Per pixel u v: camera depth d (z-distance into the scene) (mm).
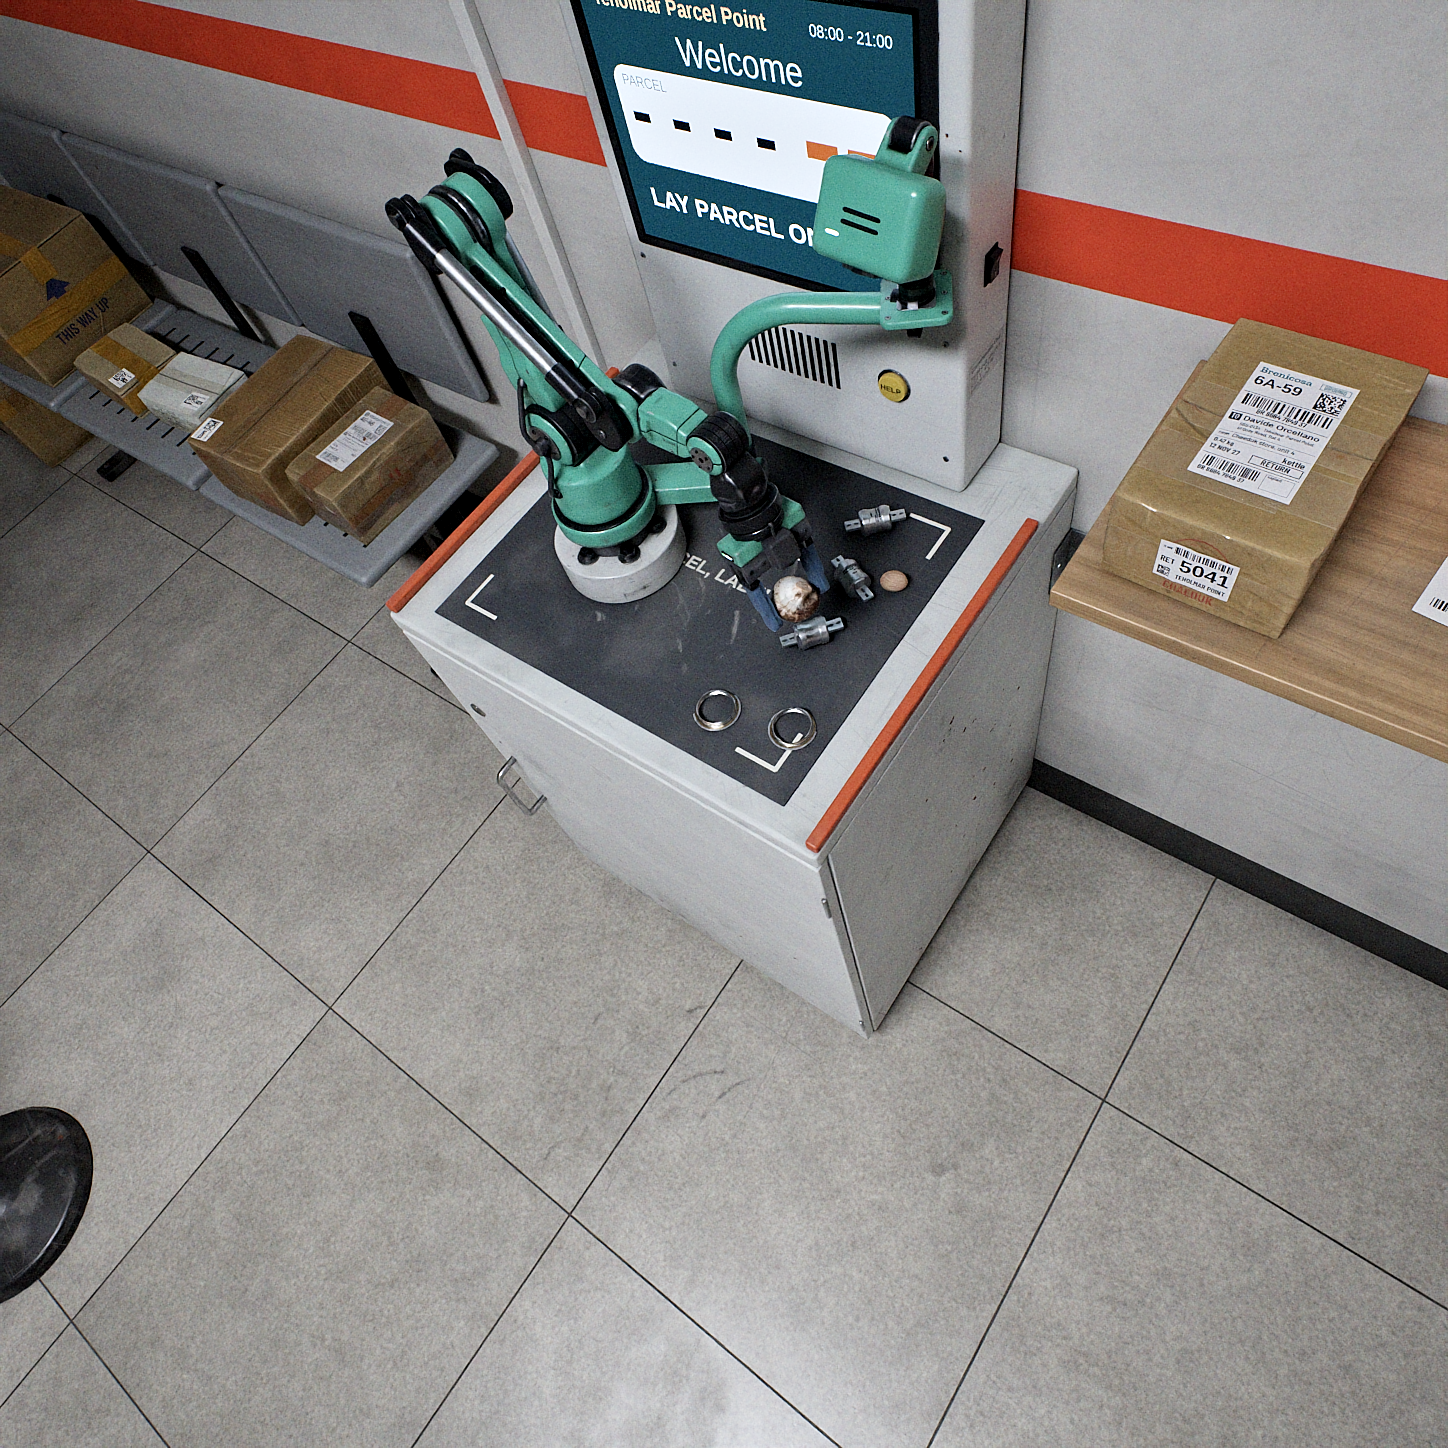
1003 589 1049
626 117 942
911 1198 1476
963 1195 1466
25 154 2120
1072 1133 1482
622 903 1800
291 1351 1522
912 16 707
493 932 1817
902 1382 1365
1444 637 721
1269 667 734
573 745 1134
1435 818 1206
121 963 1925
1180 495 718
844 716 984
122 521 2603
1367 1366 1285
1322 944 1552
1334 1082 1454
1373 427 718
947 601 1034
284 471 1731
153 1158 1716
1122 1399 1312
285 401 1781
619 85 916
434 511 1777
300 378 1808
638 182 1001
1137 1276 1378
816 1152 1531
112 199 2030
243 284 1975
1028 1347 1359
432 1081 1696
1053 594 804
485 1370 1462
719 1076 1615
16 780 2212
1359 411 728
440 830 1948
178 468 1961
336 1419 1465
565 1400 1425
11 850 2114
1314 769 1268
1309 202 748
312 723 2143
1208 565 722
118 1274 1627
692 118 896
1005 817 1752
